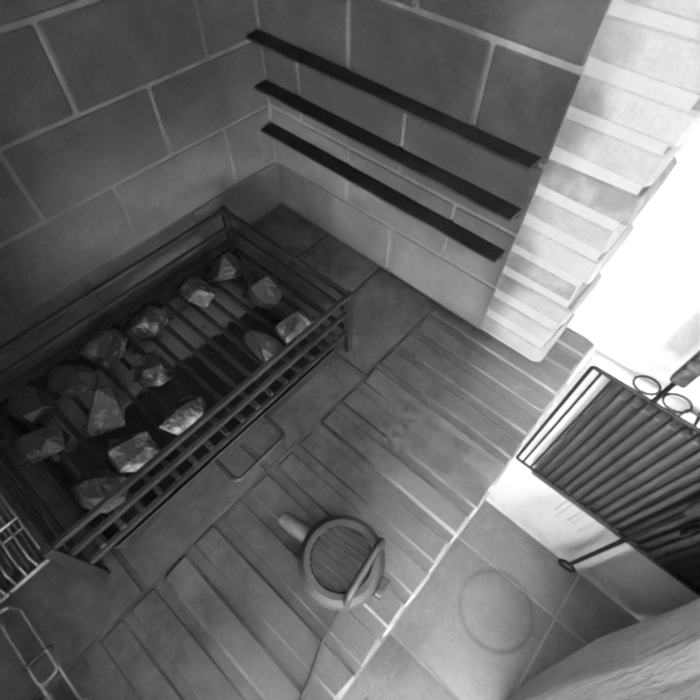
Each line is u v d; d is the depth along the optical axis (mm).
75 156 671
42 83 591
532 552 1527
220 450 740
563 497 1275
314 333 832
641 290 742
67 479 706
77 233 739
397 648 1373
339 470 727
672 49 440
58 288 768
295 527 645
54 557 522
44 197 670
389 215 850
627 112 497
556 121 549
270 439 753
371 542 626
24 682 571
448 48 581
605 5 450
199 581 634
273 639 602
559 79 518
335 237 1012
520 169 618
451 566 1500
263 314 895
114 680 576
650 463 927
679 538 1012
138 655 588
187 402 672
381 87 678
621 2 446
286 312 858
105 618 610
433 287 893
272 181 1007
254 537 671
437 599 1446
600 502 1125
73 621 608
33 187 652
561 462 1111
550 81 526
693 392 795
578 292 692
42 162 643
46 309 772
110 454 629
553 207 625
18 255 689
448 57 588
